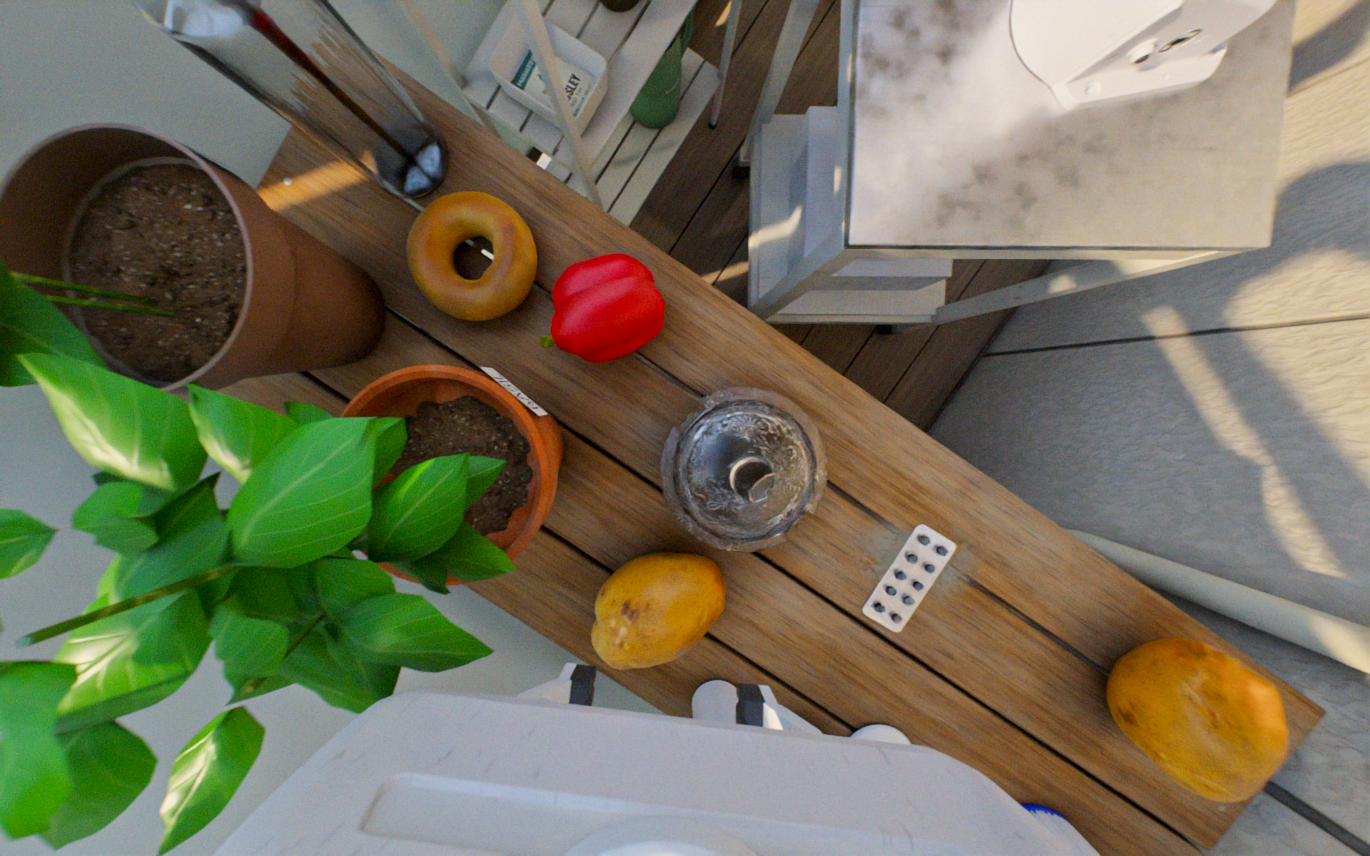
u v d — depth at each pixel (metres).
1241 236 0.390
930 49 0.379
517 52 0.542
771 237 0.815
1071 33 0.346
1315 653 0.376
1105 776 0.342
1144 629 0.333
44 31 0.284
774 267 0.820
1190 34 0.337
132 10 0.311
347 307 0.266
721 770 0.103
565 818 0.087
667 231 1.027
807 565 0.329
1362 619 0.366
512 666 0.335
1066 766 0.342
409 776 0.092
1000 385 0.930
